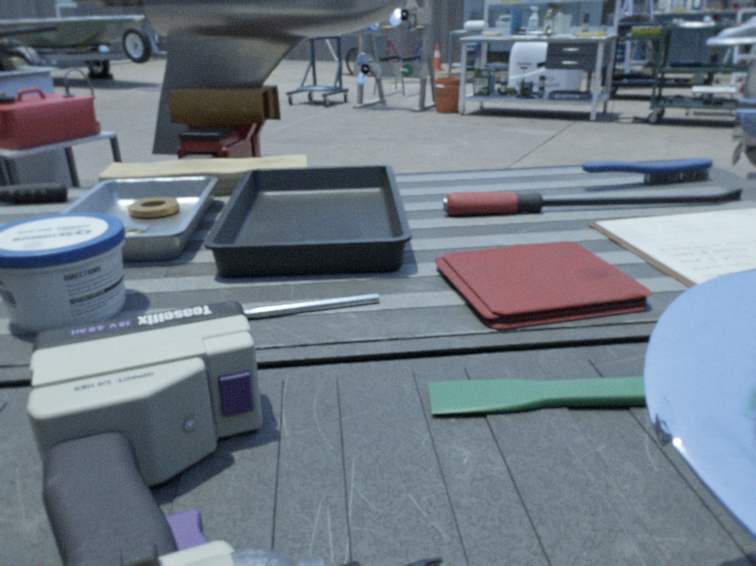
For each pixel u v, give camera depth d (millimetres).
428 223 824
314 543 349
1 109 2999
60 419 347
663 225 782
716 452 209
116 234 572
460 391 468
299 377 504
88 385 365
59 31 10321
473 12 12076
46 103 3157
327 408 464
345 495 381
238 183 967
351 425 441
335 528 358
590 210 857
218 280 666
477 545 345
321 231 795
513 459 405
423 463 403
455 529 353
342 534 354
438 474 394
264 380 501
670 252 699
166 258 719
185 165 992
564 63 6596
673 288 622
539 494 376
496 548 343
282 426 446
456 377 499
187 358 392
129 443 355
